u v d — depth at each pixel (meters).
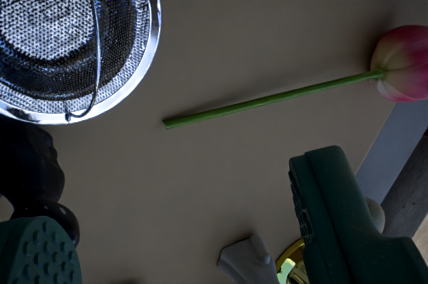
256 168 0.390
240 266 0.396
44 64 0.254
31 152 0.231
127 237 0.347
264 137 0.378
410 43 0.358
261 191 0.408
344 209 0.072
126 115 0.298
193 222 0.379
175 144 0.330
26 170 0.220
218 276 0.432
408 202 2.210
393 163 0.513
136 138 0.310
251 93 0.348
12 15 0.234
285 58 0.350
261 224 0.431
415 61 0.355
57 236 0.099
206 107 0.330
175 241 0.378
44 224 0.095
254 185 0.399
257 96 0.353
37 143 0.242
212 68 0.317
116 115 0.294
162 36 0.285
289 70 0.358
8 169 0.220
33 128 0.254
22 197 0.206
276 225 0.445
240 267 0.396
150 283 0.385
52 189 0.223
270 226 0.441
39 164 0.227
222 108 0.327
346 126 0.433
